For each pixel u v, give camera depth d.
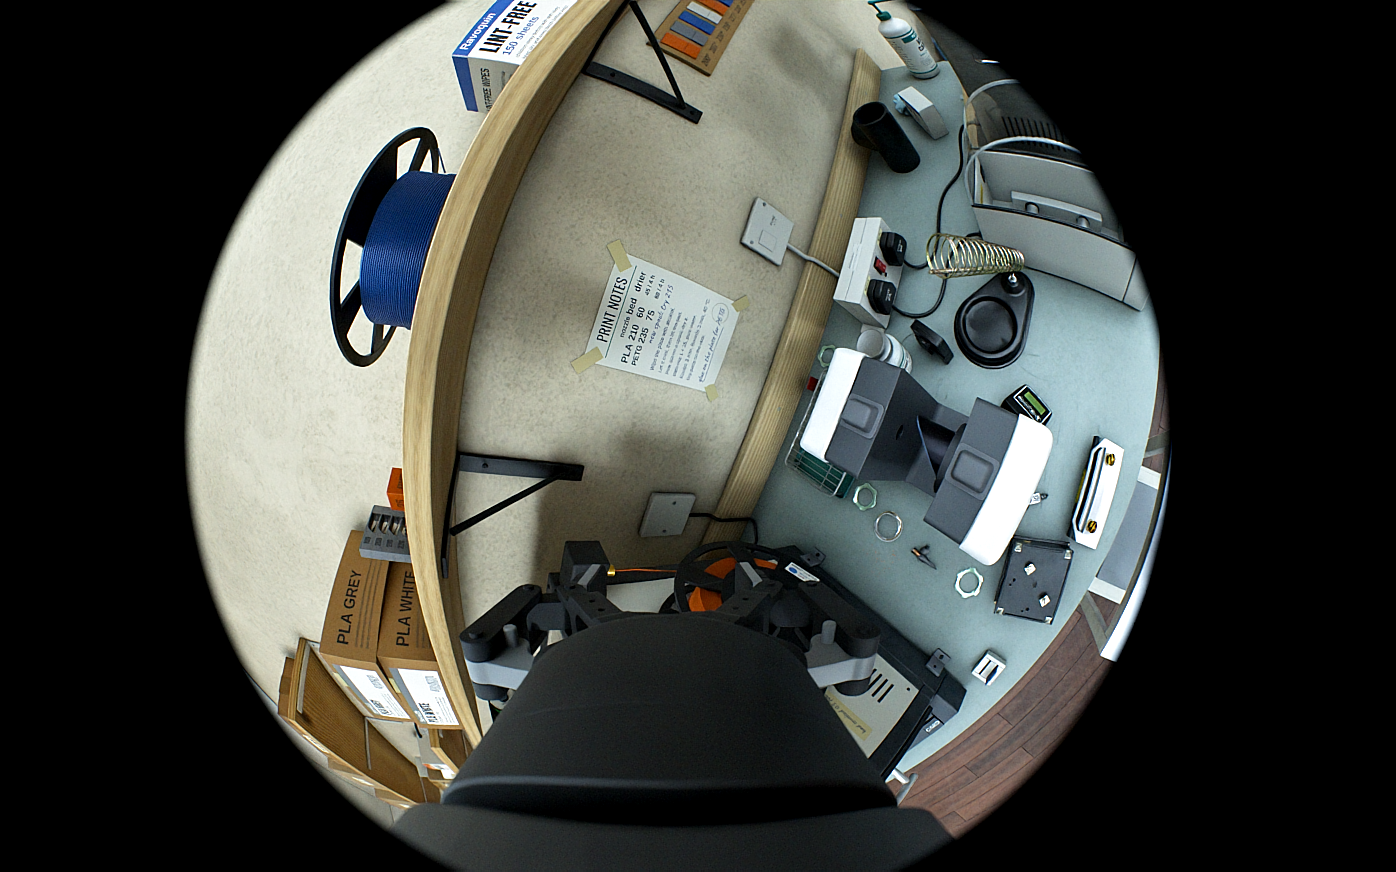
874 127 0.316
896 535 0.414
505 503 0.326
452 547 0.330
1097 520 0.148
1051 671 0.387
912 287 0.415
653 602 0.336
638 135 0.304
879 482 0.453
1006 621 0.235
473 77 0.111
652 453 0.516
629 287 0.393
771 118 0.359
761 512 0.653
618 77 0.243
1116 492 0.130
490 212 0.165
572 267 0.351
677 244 0.398
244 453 0.169
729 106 0.325
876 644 0.077
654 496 0.533
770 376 0.558
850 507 0.491
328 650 0.148
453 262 0.128
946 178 0.323
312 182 0.122
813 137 0.404
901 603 0.381
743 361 0.530
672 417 0.507
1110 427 0.146
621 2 0.099
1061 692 0.296
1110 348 0.138
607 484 0.498
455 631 0.269
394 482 0.190
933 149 0.325
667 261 0.403
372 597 0.240
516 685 0.075
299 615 0.260
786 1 0.209
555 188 0.297
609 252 0.363
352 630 0.189
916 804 0.521
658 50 0.184
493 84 0.127
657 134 0.313
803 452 0.537
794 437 0.608
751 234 0.428
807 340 0.555
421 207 0.130
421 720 0.232
